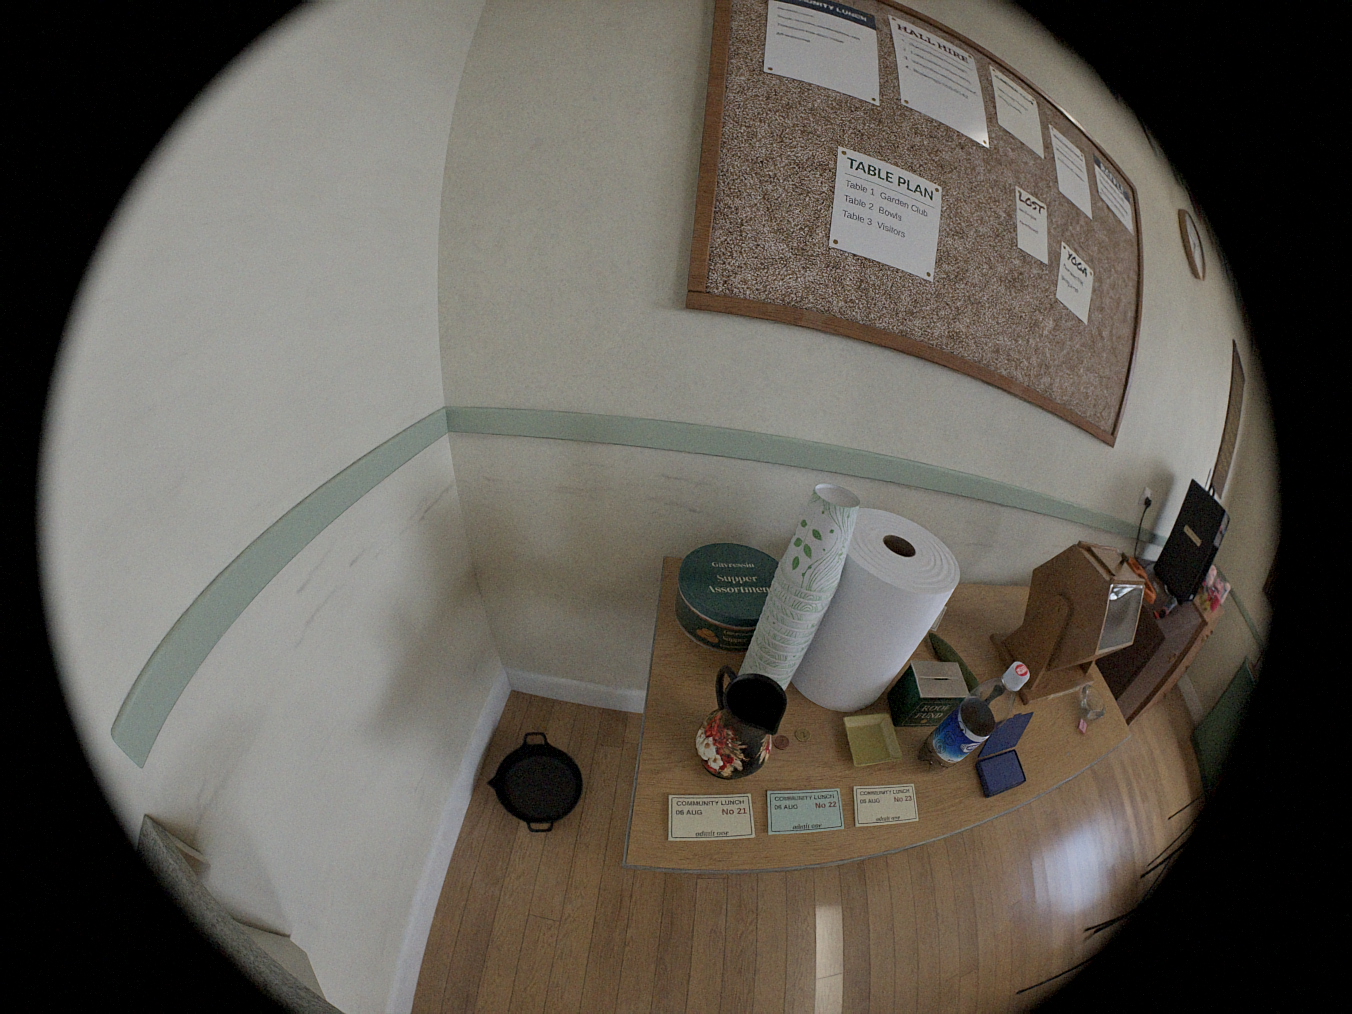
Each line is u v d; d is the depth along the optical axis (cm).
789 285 54.4
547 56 32.5
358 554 50.7
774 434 69.8
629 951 52.2
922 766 41.0
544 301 60.2
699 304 56.9
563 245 54.8
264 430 29.3
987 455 65.5
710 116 38.9
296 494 36.4
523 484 80.0
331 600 44.2
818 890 66.3
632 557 87.4
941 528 76.2
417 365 59.6
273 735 27.8
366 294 41.4
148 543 12.6
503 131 42.1
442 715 77.6
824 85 32.3
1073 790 63.4
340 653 45.4
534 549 89.0
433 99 31.6
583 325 62.3
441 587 78.7
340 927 21.0
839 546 38.8
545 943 51.1
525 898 62.1
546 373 67.3
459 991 30.0
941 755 37.7
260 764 23.6
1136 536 65.4
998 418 60.8
